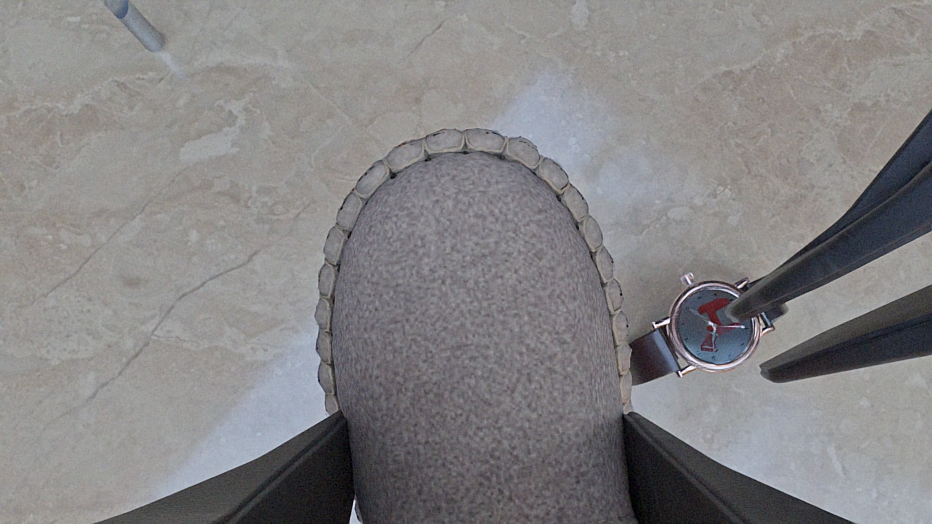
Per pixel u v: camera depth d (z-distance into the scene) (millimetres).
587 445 120
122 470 354
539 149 378
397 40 386
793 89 383
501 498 112
